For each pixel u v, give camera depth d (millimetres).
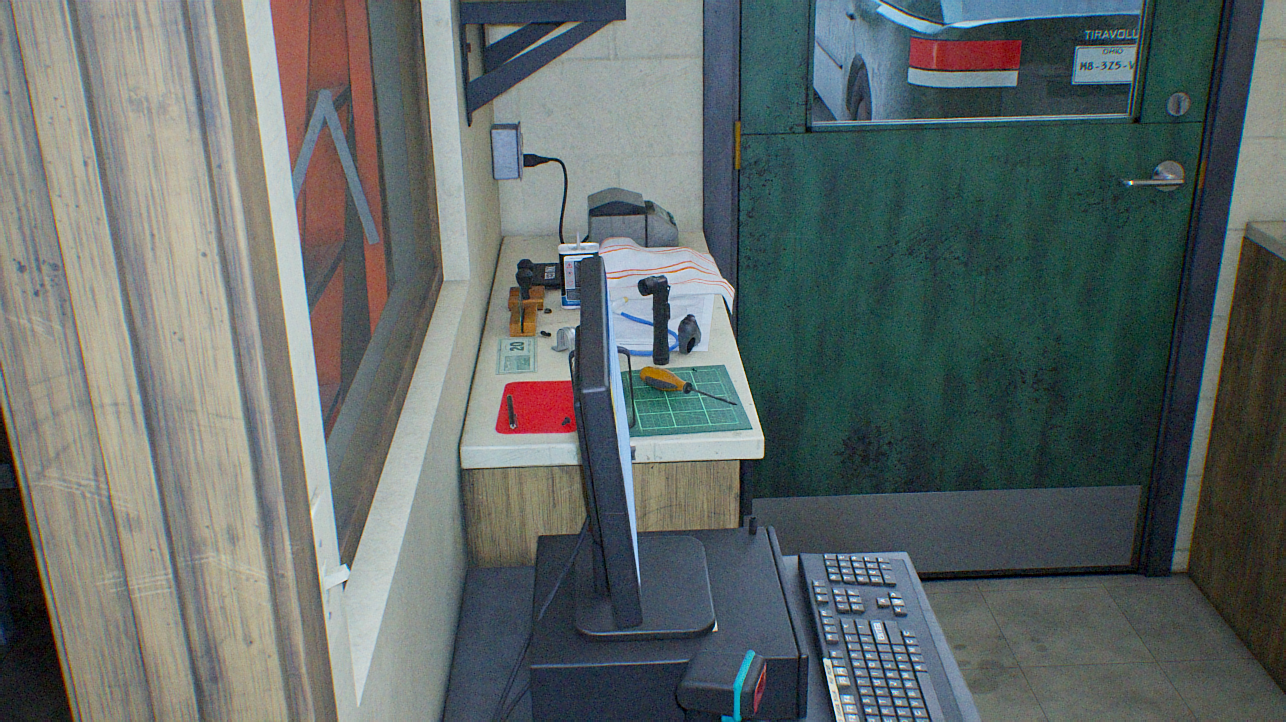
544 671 1463
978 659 2853
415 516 1396
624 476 1350
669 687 1479
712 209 2745
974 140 2729
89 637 780
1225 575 2965
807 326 2875
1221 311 2905
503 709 1540
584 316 1449
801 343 2890
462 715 1531
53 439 729
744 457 1818
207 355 714
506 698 1511
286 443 777
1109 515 3096
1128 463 3045
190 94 659
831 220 2783
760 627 1523
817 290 2843
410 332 1751
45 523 749
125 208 680
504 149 2563
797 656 1472
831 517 3064
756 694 1316
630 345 2138
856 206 2773
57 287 695
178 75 655
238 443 735
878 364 2918
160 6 642
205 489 746
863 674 1548
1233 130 2729
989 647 2894
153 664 776
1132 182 2716
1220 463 2971
